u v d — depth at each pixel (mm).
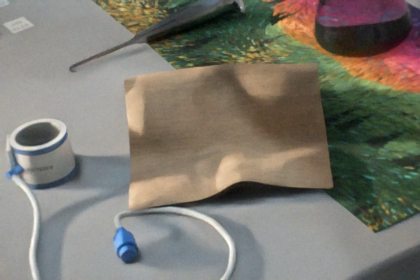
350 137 843
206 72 858
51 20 1098
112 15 1086
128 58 1007
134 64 996
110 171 854
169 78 858
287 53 969
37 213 810
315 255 733
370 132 845
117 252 752
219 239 762
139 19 1069
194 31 1031
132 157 853
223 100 856
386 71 918
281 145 845
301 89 842
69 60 1020
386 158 813
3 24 1018
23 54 1044
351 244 737
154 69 982
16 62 1032
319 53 961
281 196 794
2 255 783
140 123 849
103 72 991
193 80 855
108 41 1042
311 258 731
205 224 779
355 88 903
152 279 736
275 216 775
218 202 799
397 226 746
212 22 1041
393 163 806
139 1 1104
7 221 818
